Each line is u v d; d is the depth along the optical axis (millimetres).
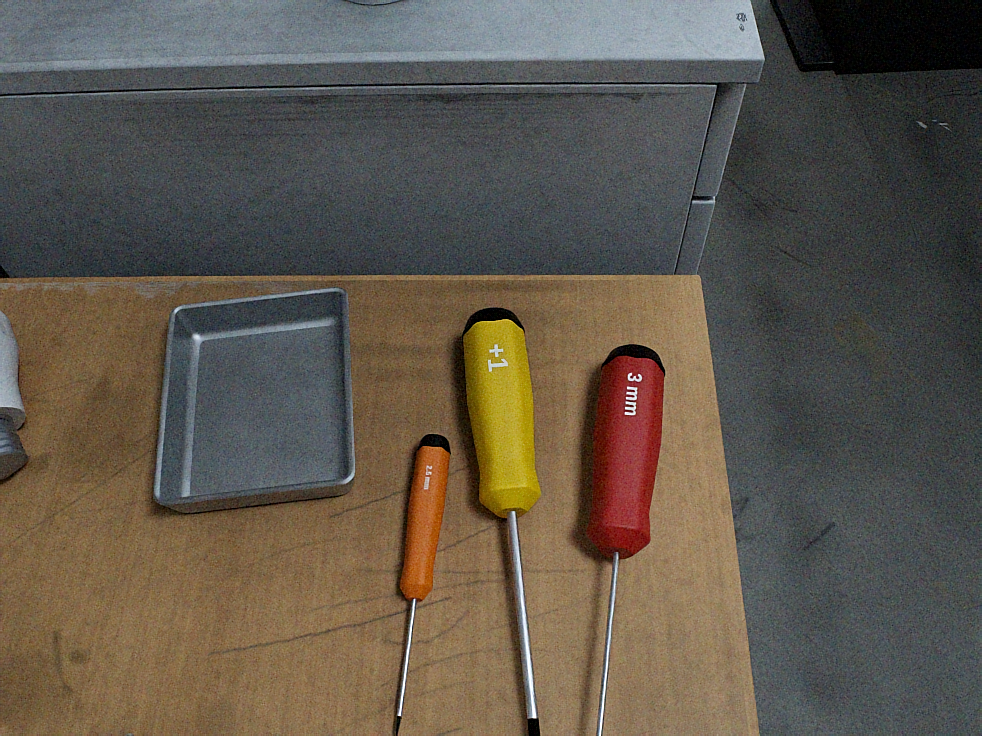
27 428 426
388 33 425
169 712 353
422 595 369
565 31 423
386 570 384
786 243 1638
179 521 398
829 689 1207
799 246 1634
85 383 440
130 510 402
